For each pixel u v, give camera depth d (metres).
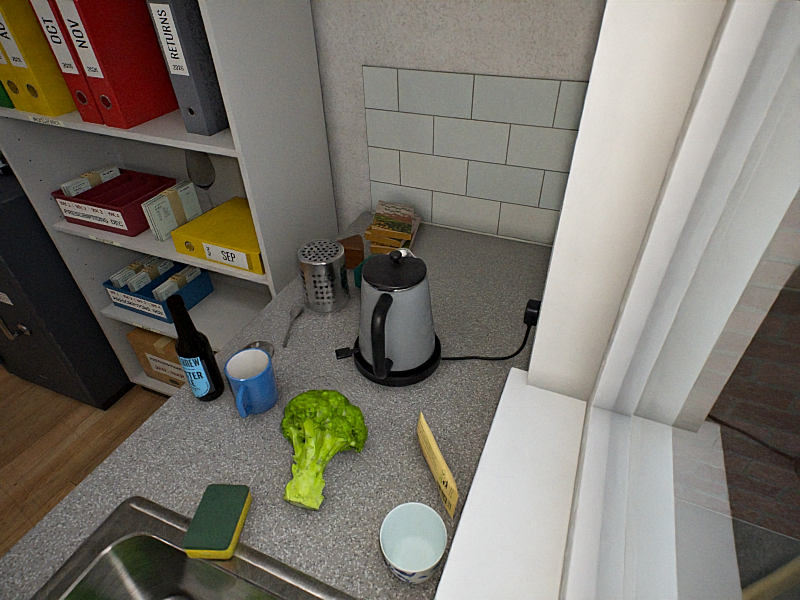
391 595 0.638
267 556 0.678
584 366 0.672
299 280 1.212
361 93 1.288
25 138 1.490
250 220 1.479
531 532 0.559
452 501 0.700
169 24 1.047
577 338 0.649
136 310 1.812
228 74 1.003
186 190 1.563
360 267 1.178
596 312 0.614
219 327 1.748
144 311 1.792
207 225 1.451
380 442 0.824
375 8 1.152
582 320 0.629
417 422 0.856
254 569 0.666
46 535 0.716
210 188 1.690
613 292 0.589
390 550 0.658
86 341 1.887
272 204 1.234
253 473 0.783
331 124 1.379
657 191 0.503
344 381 0.937
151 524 0.720
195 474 0.785
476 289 1.166
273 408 0.888
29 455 1.896
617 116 0.477
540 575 0.523
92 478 0.786
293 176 1.291
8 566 0.685
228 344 1.029
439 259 1.276
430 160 1.314
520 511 0.579
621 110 0.473
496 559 0.536
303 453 0.730
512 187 1.265
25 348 1.931
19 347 1.949
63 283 1.752
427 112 1.240
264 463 0.797
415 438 0.829
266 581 0.653
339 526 0.711
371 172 1.412
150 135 1.195
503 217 1.325
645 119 0.470
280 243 1.305
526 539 0.553
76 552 0.691
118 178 1.680
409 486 0.759
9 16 1.181
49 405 2.090
